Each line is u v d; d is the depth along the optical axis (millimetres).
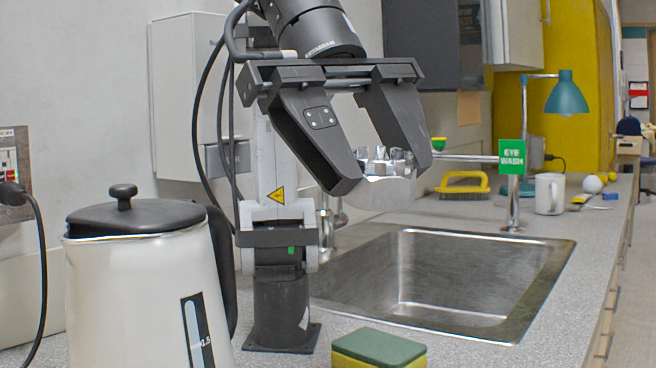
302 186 1157
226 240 547
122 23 792
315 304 794
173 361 392
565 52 2007
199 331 409
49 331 680
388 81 402
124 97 799
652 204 5022
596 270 834
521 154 1111
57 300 693
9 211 604
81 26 736
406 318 724
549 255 1012
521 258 1064
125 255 387
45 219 696
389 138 395
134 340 384
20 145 618
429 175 1663
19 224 665
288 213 666
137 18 813
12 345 634
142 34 822
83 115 744
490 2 1540
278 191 674
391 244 1215
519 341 616
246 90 364
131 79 809
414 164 374
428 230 1206
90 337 387
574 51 1983
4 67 645
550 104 1459
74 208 733
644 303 2608
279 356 634
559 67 2029
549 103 1465
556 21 2017
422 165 370
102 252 384
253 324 736
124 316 385
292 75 361
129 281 386
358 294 1097
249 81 359
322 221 1070
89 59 749
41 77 689
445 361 591
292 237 642
